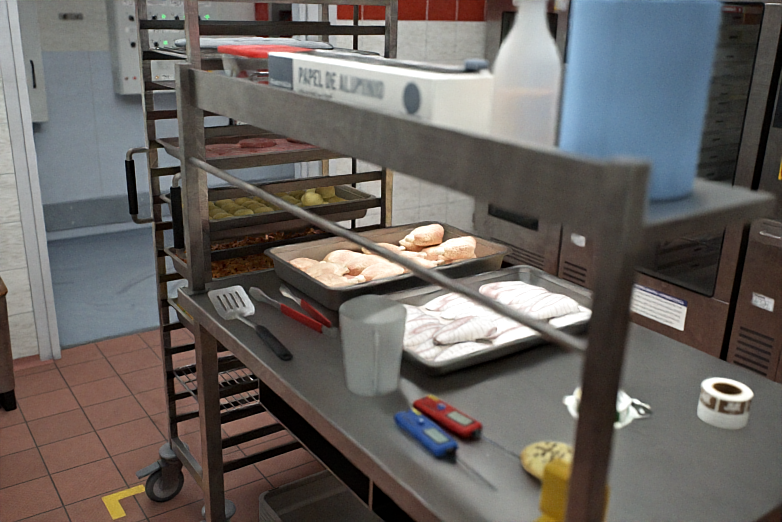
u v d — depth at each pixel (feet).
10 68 9.650
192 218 5.439
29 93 14.298
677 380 4.484
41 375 10.562
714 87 12.189
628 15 2.428
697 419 4.062
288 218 6.588
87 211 16.139
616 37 2.470
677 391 4.354
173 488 7.987
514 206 2.724
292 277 5.700
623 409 3.967
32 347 10.820
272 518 6.145
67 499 7.987
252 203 7.132
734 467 3.643
